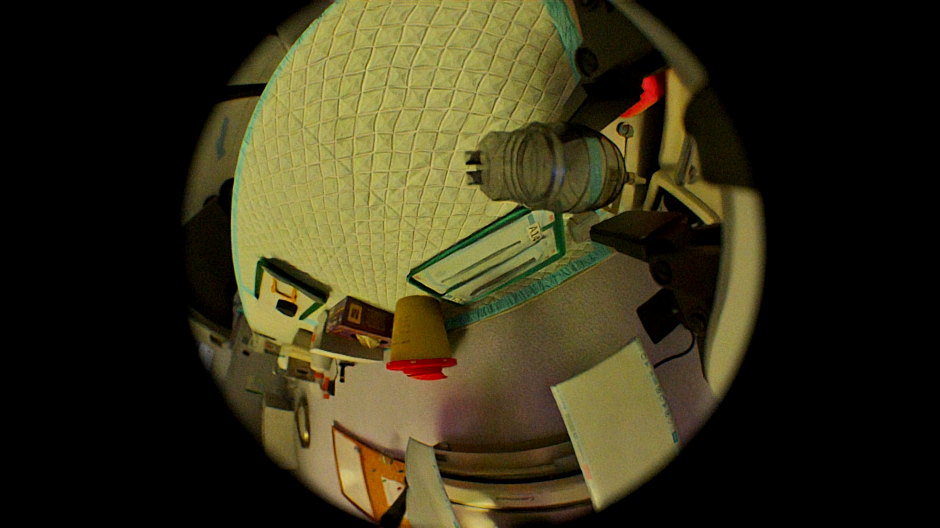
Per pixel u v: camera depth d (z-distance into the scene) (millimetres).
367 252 223
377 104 100
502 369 283
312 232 170
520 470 104
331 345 279
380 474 147
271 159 85
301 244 176
